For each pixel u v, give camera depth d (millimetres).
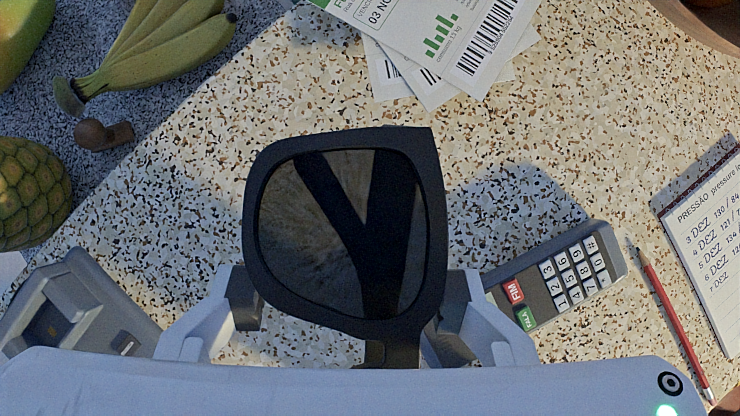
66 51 433
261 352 319
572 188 316
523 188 316
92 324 297
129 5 432
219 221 314
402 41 285
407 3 283
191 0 381
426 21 284
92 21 432
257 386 106
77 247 300
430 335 294
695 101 315
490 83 287
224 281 146
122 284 316
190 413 99
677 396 105
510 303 294
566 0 310
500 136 314
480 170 315
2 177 315
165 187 313
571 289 293
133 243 314
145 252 315
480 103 313
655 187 317
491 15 284
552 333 321
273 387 107
